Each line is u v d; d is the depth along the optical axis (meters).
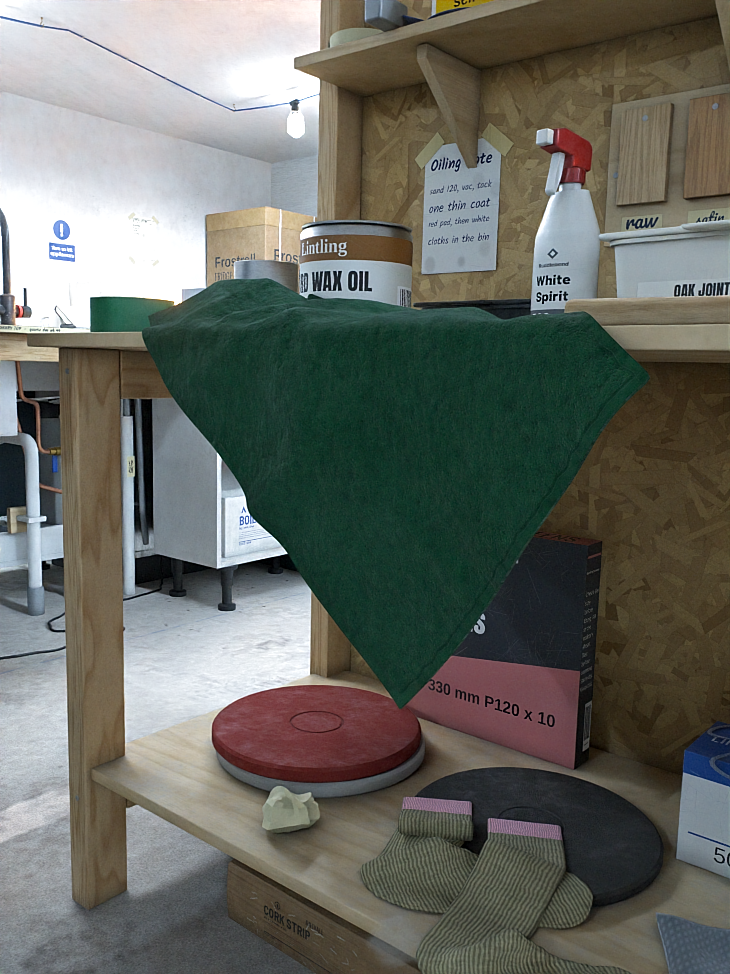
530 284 1.383
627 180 1.250
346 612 0.843
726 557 1.228
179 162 6.066
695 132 1.184
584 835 1.082
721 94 1.158
